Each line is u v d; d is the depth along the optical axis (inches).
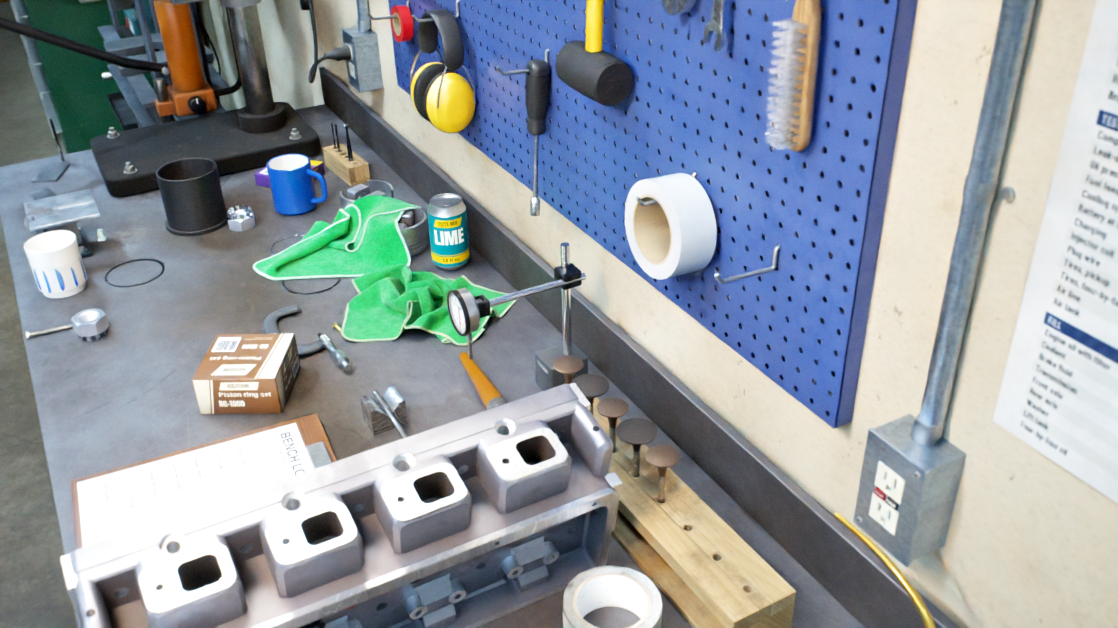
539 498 41.55
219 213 76.05
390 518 38.41
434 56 70.44
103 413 57.06
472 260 71.20
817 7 35.31
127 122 132.35
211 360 57.07
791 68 36.94
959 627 38.59
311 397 57.92
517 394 57.74
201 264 71.56
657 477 47.35
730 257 45.26
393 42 77.06
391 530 38.62
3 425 114.70
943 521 38.41
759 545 47.33
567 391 43.77
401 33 71.66
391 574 38.48
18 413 116.55
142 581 35.43
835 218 38.35
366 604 40.91
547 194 60.22
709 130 43.99
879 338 39.41
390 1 75.32
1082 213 29.96
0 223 158.38
